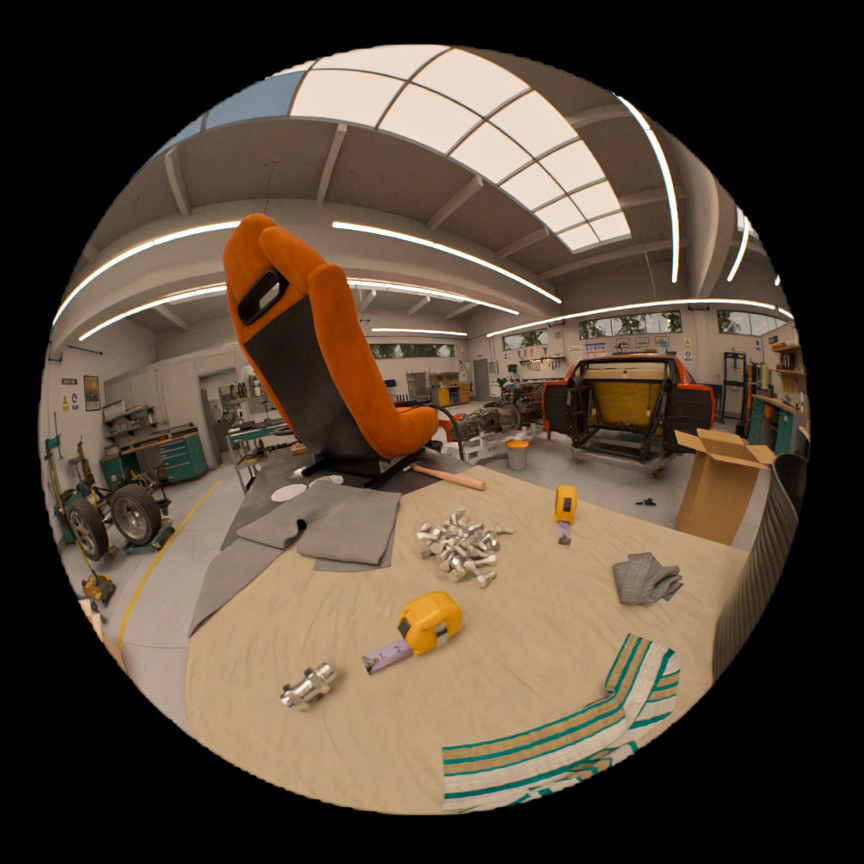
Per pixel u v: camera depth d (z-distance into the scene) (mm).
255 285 407
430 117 910
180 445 2500
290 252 335
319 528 451
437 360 9283
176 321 3298
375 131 1023
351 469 859
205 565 982
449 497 572
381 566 341
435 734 83
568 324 5858
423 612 186
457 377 10010
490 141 1244
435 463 839
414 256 2961
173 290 1356
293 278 371
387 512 500
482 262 3008
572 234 3079
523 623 203
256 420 3806
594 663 116
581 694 87
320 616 235
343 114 704
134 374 2009
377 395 598
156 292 1164
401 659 177
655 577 160
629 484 1532
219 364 3197
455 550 335
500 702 110
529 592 250
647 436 1382
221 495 2177
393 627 224
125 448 1983
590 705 66
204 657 106
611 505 1341
